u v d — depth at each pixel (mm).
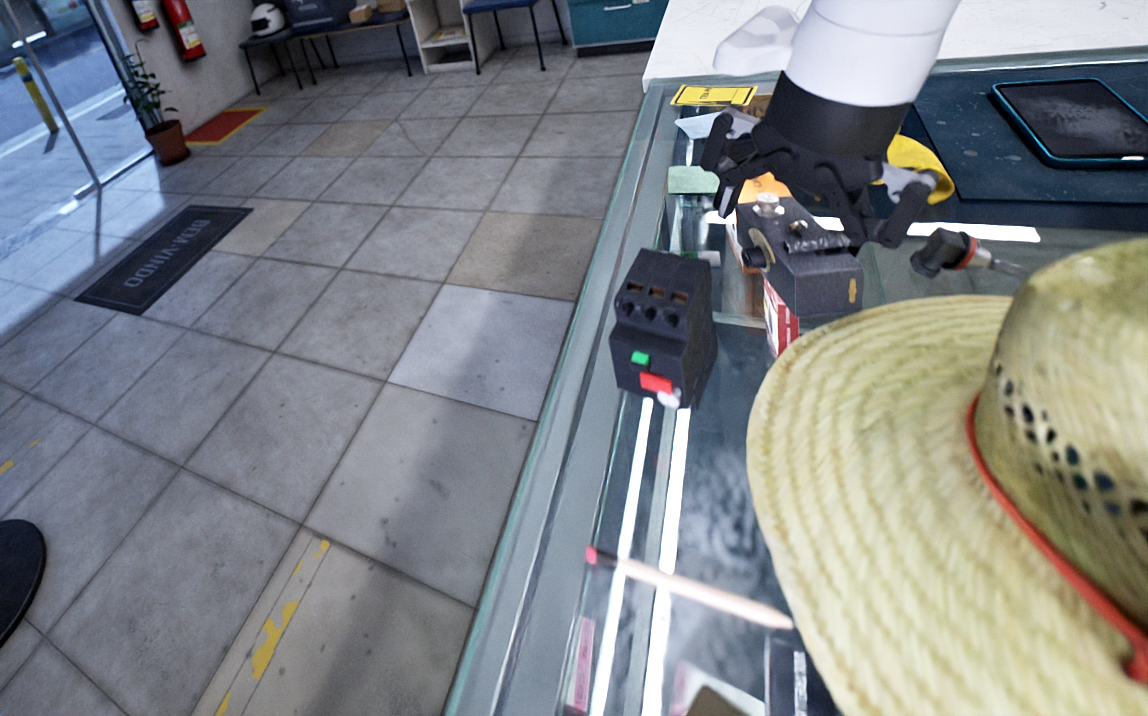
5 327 2712
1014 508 269
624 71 3240
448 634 1141
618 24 3352
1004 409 275
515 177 2579
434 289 2067
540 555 372
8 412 2149
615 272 572
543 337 1731
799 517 328
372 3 4625
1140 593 226
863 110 384
